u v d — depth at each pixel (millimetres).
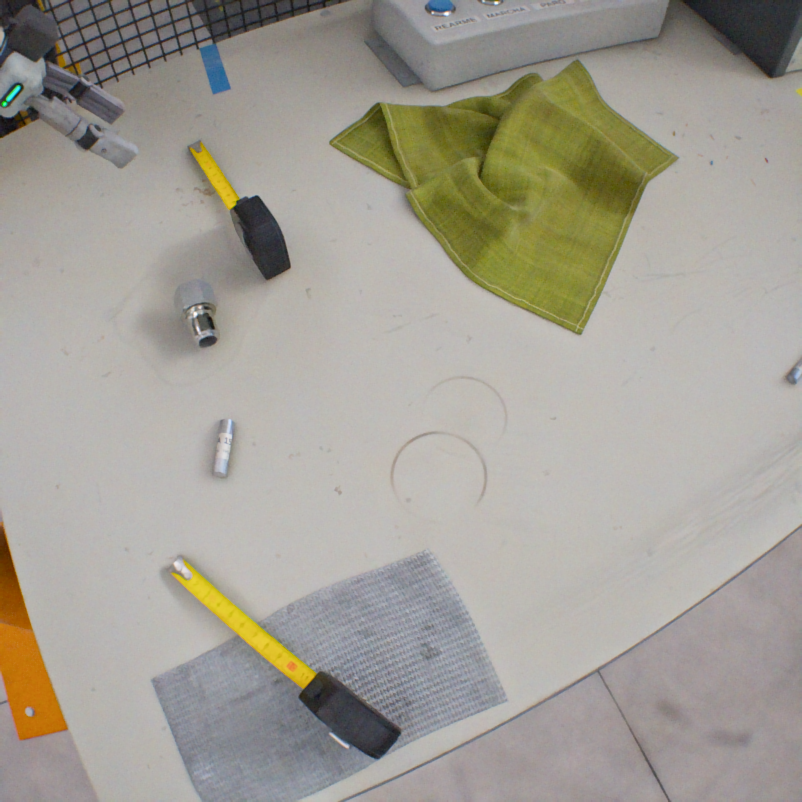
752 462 445
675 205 544
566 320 491
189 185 554
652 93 609
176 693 381
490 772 1048
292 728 374
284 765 364
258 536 427
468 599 410
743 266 517
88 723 371
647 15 613
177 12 1960
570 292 497
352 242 523
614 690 1104
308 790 357
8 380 475
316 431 457
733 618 1149
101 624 400
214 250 522
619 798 1016
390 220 533
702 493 436
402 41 597
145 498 437
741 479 439
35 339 491
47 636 394
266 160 564
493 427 458
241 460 449
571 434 455
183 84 616
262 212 473
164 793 354
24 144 591
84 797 1007
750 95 619
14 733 1050
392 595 410
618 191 529
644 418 460
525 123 527
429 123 562
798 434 453
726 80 628
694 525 427
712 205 545
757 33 615
